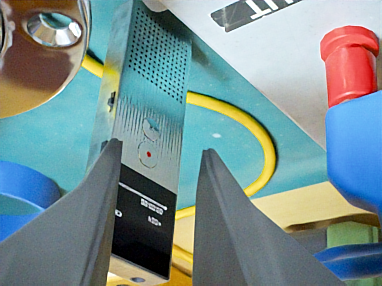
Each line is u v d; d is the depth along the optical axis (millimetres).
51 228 109
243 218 122
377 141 141
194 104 289
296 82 181
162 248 205
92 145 207
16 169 343
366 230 351
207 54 259
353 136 146
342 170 143
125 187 201
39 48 134
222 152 321
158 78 229
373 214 374
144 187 207
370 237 349
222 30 165
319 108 191
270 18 160
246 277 104
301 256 112
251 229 118
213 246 129
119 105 210
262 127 298
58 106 296
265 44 169
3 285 92
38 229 108
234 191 133
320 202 365
